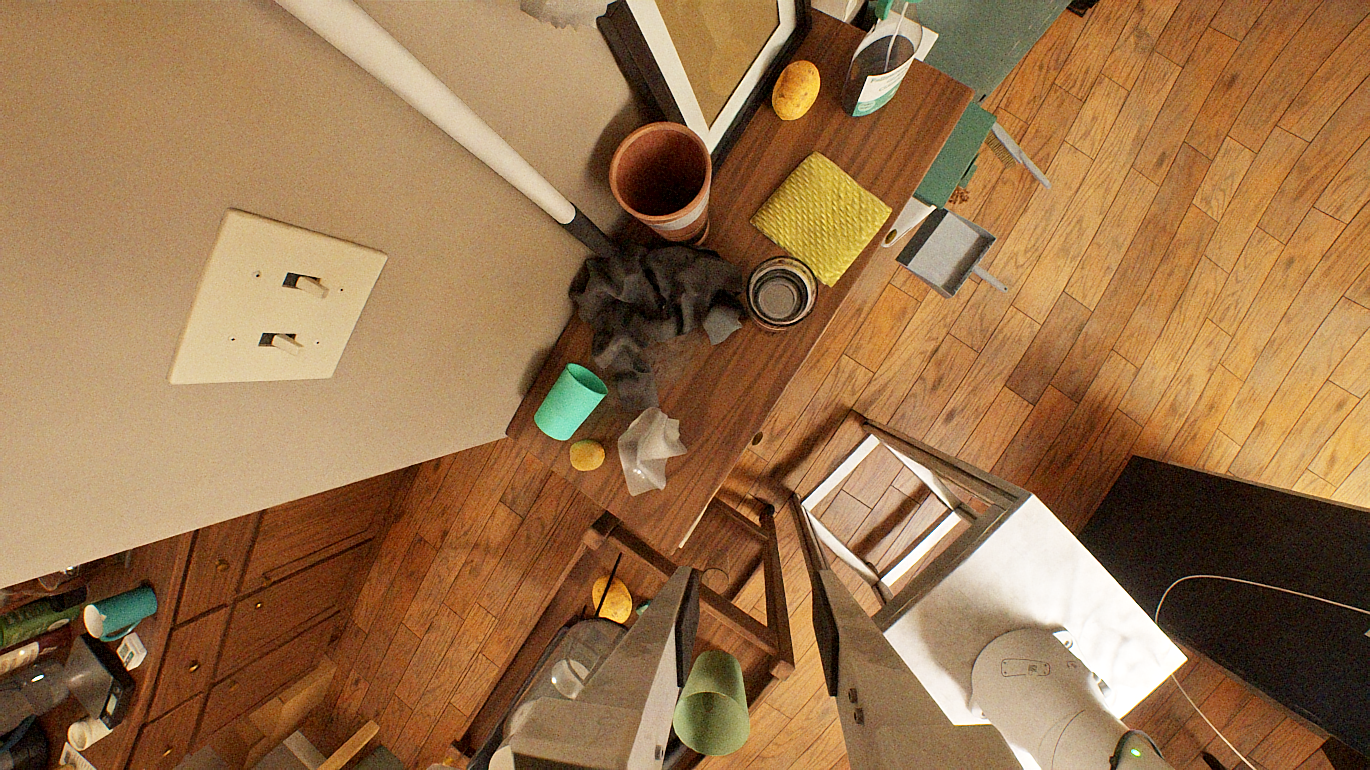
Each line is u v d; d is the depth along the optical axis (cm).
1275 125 107.3
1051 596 51.5
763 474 140.6
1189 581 83.6
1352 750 55.7
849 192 58.0
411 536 165.4
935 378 130.5
